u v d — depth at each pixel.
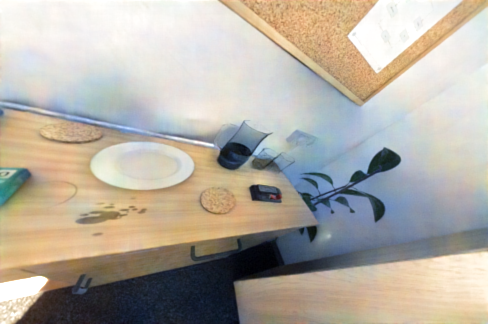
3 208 0.189
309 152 0.794
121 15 0.266
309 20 0.322
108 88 0.354
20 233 0.178
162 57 0.328
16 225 0.182
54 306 0.557
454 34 0.429
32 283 0.537
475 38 0.453
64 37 0.273
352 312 0.373
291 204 0.469
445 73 0.543
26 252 0.168
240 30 0.319
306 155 0.814
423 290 0.293
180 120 0.467
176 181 0.329
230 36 0.323
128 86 0.359
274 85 0.438
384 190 0.695
